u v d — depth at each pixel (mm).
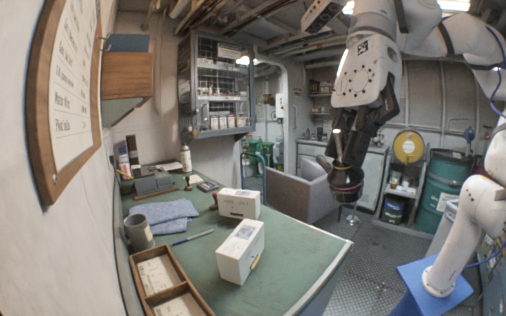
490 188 128
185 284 287
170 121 1397
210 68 1294
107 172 585
